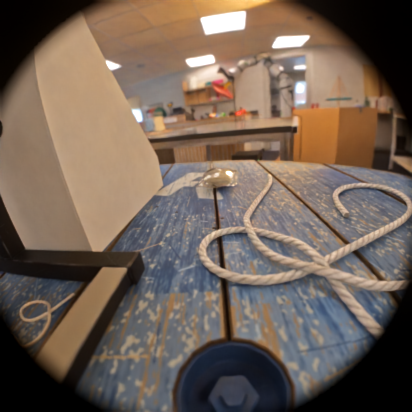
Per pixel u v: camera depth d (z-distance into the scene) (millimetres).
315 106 4098
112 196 295
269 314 150
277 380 115
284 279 174
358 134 2394
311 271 167
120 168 321
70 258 205
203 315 158
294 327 136
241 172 541
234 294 174
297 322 139
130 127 360
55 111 193
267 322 144
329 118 2329
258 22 2548
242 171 549
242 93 4634
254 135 1014
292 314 147
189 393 121
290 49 3827
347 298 141
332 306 145
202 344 135
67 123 211
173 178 573
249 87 4513
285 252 216
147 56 3535
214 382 128
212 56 4056
